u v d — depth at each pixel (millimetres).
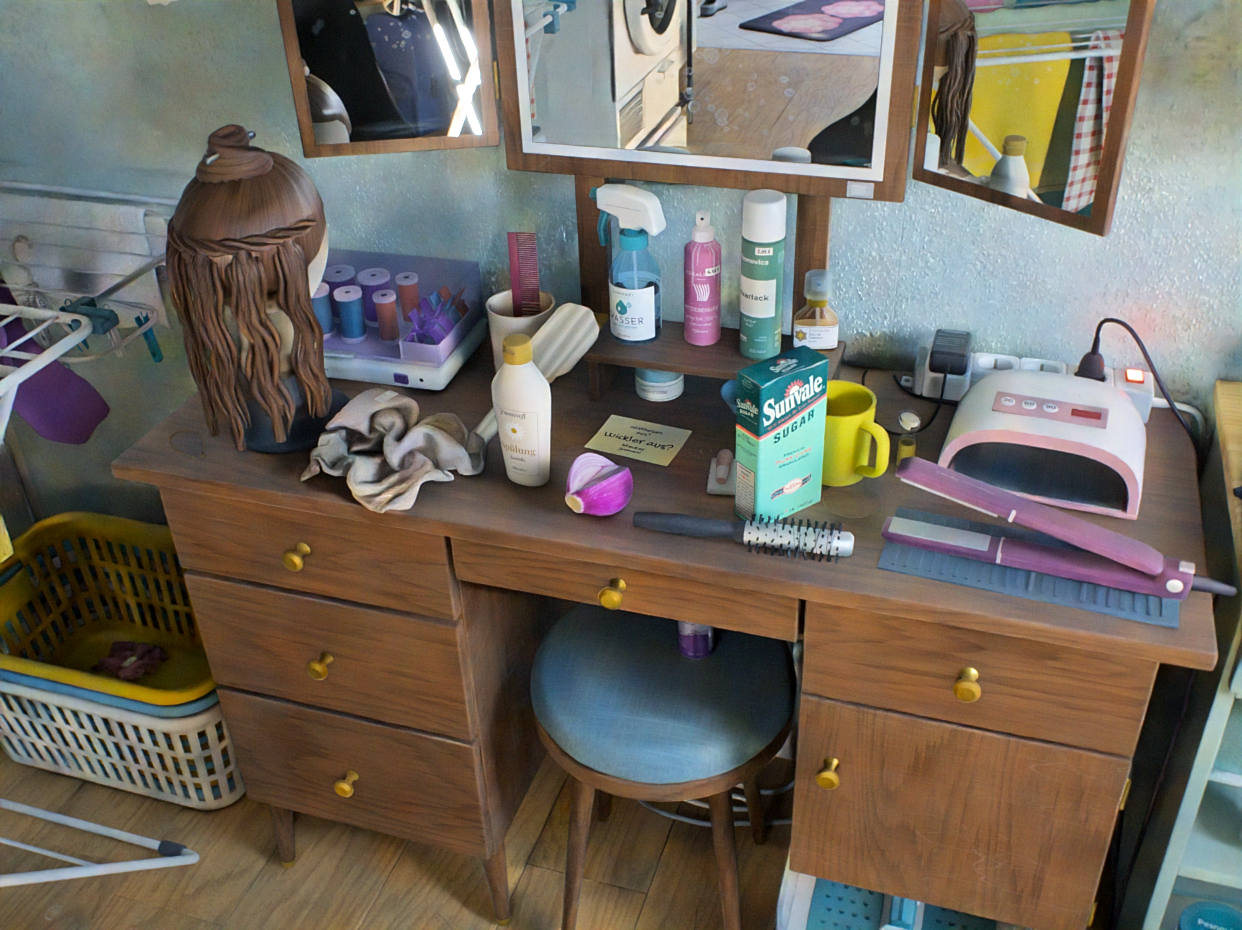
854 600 1202
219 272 1288
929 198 1461
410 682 1508
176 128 1745
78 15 1696
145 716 1806
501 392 1304
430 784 1604
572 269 1666
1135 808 1625
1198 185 1360
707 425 1466
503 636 1578
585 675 1531
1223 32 1273
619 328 1481
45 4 1704
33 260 1826
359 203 1716
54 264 1835
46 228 1795
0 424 1390
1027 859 1342
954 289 1512
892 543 1255
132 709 1802
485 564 1361
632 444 1435
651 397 1512
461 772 1571
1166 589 1159
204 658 2198
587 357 1484
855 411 1366
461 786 1586
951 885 1400
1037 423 1281
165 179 1799
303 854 1895
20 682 1857
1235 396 1407
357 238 1749
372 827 1697
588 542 1278
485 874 1733
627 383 1558
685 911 1787
